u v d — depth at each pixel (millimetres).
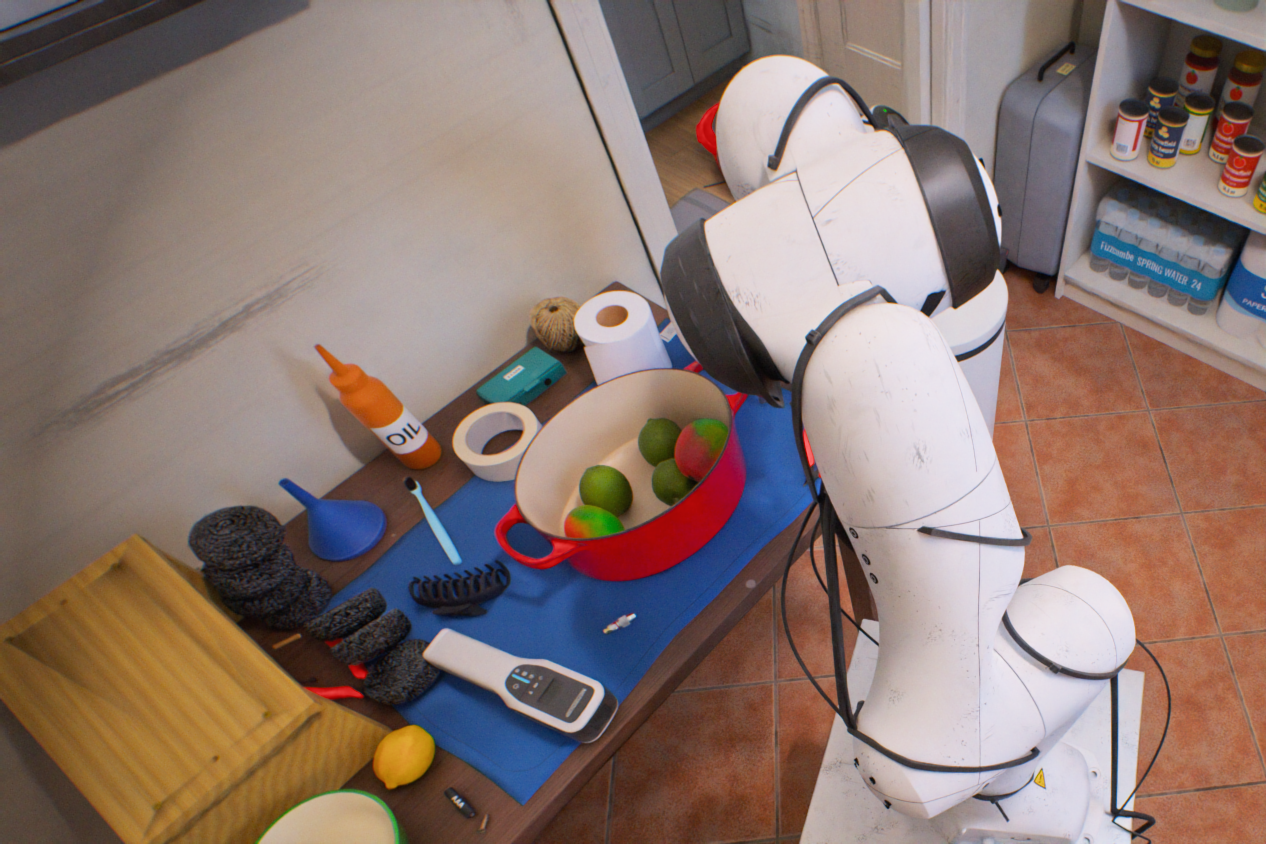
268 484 966
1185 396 2104
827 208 413
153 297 780
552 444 932
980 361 1447
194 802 674
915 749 504
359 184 876
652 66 2501
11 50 591
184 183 754
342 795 754
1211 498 1940
